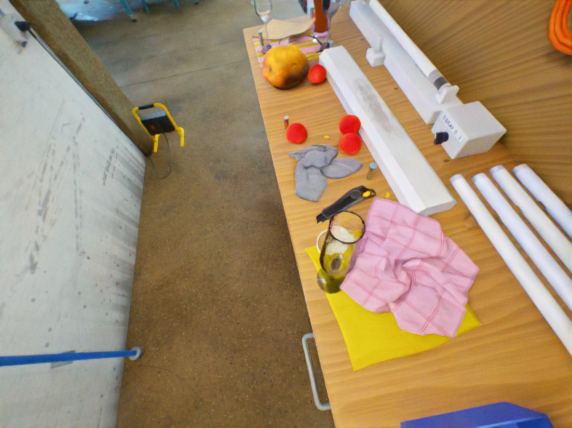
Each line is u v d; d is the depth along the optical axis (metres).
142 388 1.203
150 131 1.891
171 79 2.456
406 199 0.537
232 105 2.166
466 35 0.650
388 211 0.559
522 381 0.397
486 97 0.630
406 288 0.449
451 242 0.506
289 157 0.667
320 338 0.452
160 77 2.492
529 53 0.520
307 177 0.625
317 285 0.498
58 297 1.001
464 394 0.395
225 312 1.334
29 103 1.072
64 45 1.288
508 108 0.583
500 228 0.477
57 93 1.231
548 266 0.439
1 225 0.863
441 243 0.489
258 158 1.839
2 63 1.000
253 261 1.457
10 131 0.966
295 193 0.607
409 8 0.837
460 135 0.565
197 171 1.838
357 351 0.435
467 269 0.480
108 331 1.209
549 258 0.442
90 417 1.032
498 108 0.606
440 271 0.457
